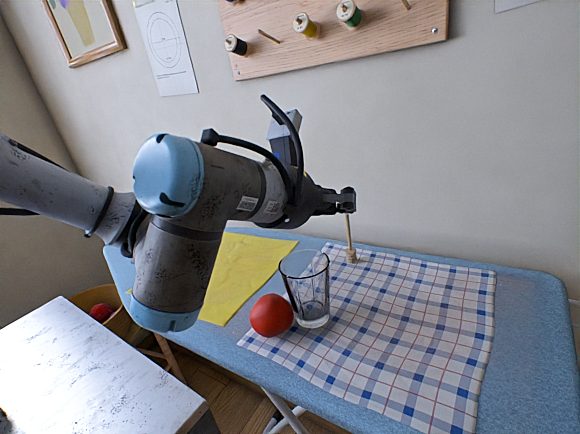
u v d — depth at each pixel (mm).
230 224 923
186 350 1578
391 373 381
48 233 1260
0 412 389
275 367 419
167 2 681
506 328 407
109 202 317
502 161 482
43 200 289
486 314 432
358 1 476
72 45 928
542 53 404
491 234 540
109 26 791
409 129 534
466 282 494
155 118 886
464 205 542
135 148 1009
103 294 1292
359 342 430
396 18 459
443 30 436
